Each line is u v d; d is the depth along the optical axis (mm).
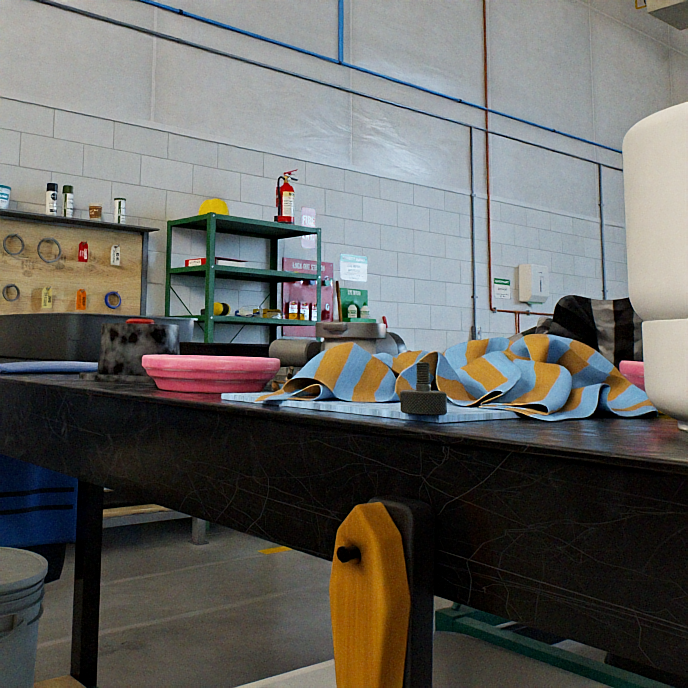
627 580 323
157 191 5041
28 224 4467
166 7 5177
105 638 2787
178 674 2499
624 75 8778
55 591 3297
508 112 7402
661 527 314
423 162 6613
